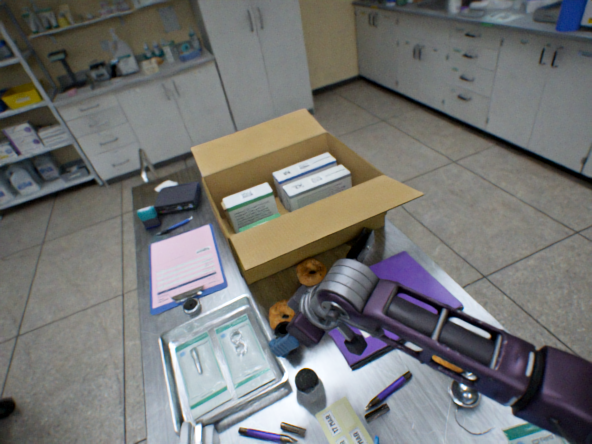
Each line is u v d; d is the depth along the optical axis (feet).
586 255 6.363
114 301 7.604
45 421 5.799
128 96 10.315
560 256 6.446
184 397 2.606
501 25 7.909
